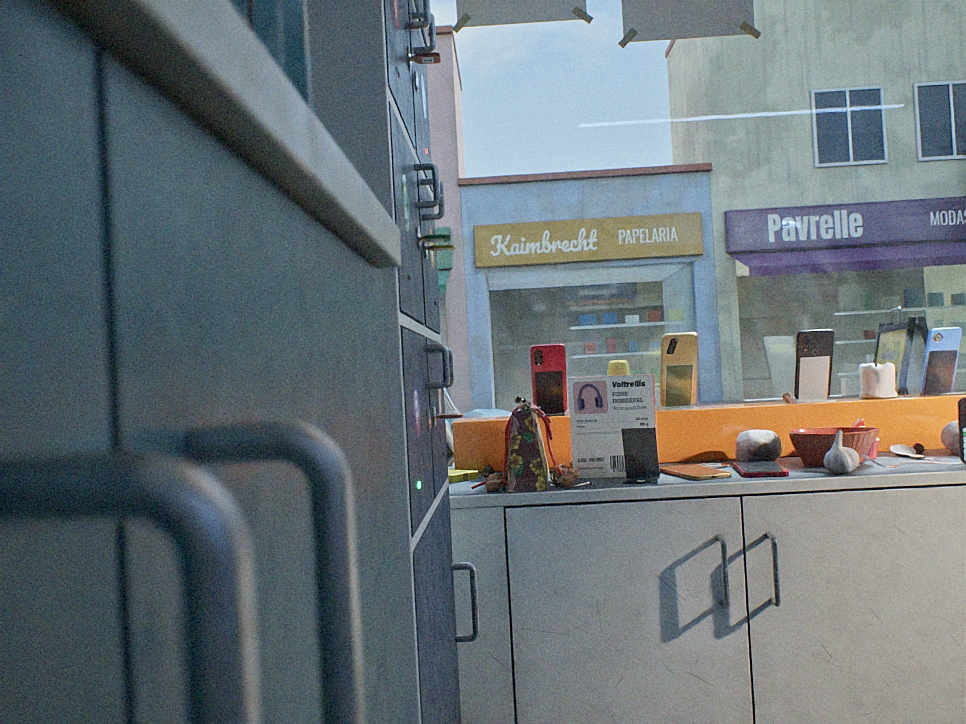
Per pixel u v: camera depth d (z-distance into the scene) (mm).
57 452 146
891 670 1467
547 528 1489
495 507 1494
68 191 154
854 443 1582
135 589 172
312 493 205
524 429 1505
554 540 1488
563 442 1837
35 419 139
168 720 185
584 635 1484
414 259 938
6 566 129
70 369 152
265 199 285
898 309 3205
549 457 1837
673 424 1830
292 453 204
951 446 1690
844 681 1469
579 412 1656
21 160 139
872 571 1470
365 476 449
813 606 1473
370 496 461
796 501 1476
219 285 234
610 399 1642
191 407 208
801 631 1473
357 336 448
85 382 157
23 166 140
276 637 270
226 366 236
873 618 1469
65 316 151
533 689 1485
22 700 132
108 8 163
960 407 1531
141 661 173
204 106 222
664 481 1543
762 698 1473
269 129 249
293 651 289
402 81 914
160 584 185
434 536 995
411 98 1006
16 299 136
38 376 141
